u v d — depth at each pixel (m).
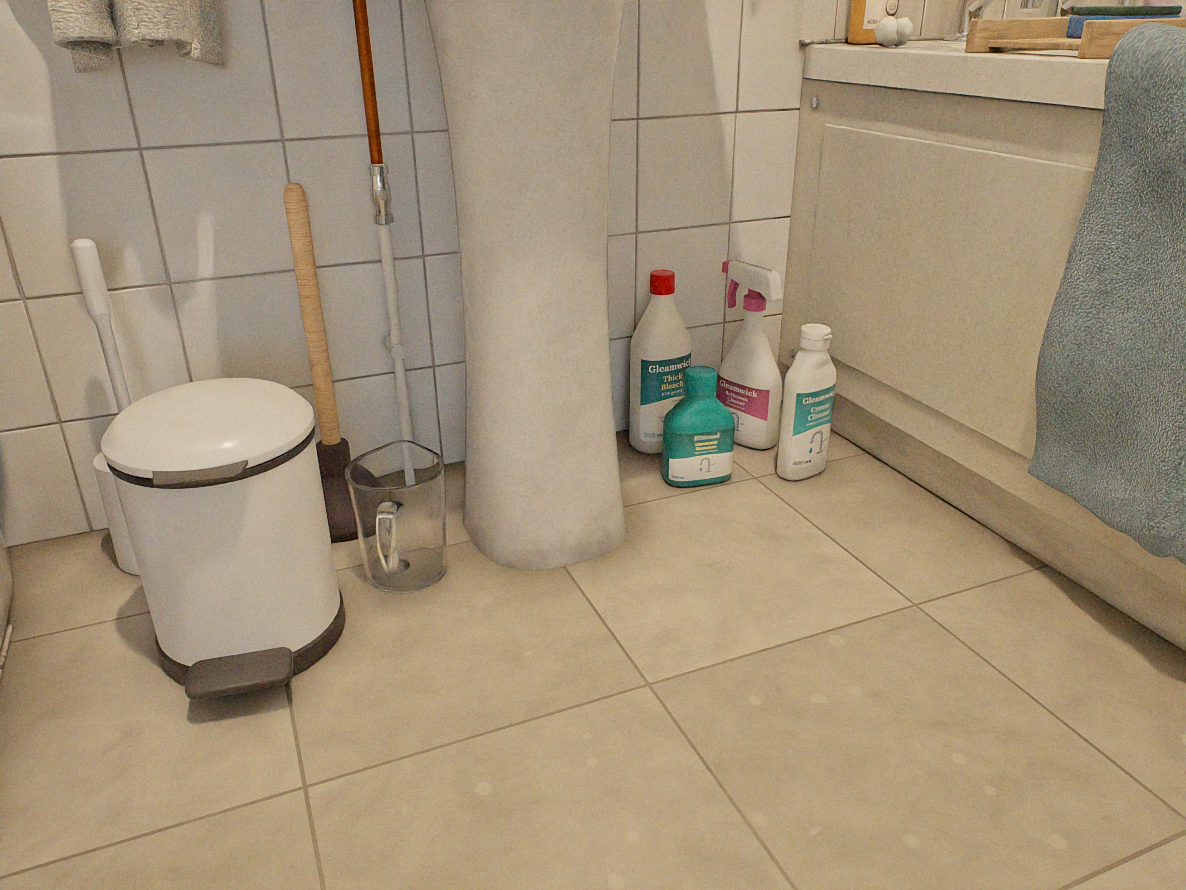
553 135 0.894
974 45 0.997
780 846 0.719
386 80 1.087
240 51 1.016
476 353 1.025
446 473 1.302
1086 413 0.919
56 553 1.122
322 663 0.927
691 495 1.235
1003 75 0.962
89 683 0.904
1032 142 0.960
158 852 0.721
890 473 1.286
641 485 1.263
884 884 0.687
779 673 0.905
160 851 0.722
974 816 0.743
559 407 1.021
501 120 0.879
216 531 0.814
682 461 1.232
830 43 1.285
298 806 0.761
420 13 1.071
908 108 1.116
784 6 1.244
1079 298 0.892
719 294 1.393
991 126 1.005
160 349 1.111
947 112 1.060
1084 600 1.009
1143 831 0.728
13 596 1.040
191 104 1.018
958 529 1.148
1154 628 0.955
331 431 1.126
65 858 0.717
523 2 0.821
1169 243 0.817
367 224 1.146
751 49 1.251
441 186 1.163
